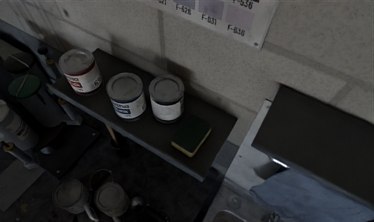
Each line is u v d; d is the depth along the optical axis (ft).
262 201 2.466
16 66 2.523
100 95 2.197
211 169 3.431
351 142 1.357
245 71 1.680
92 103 2.144
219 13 1.416
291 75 1.498
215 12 1.426
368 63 1.198
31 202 3.173
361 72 1.250
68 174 3.402
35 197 3.210
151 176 3.439
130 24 1.984
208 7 1.427
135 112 1.968
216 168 3.302
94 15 2.165
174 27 1.732
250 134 2.194
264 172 2.593
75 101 2.092
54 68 2.986
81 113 3.981
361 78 1.274
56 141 3.556
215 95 2.083
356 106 1.413
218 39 1.597
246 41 1.460
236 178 3.130
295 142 1.341
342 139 1.365
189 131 1.908
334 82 1.375
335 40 1.201
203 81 2.017
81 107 2.119
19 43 3.864
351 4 1.052
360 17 1.070
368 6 1.025
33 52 3.833
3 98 2.593
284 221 3.208
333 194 1.698
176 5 1.545
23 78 2.436
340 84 1.364
